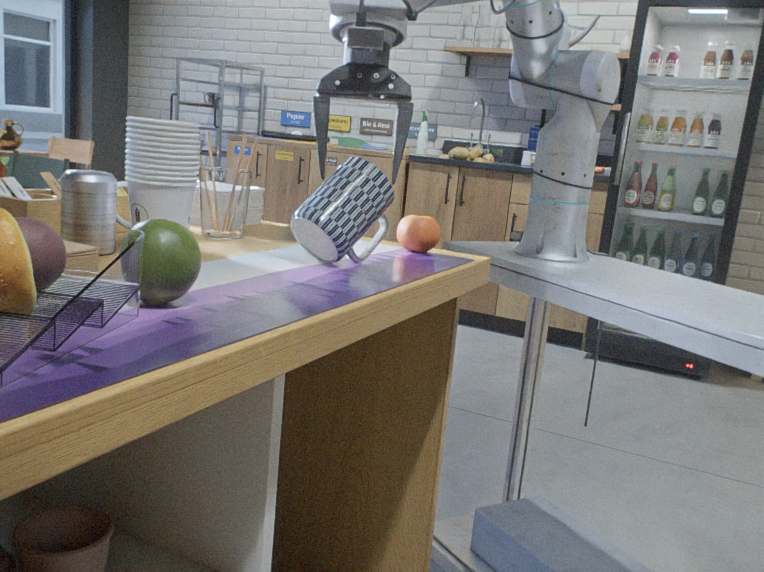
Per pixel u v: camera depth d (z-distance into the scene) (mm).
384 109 4972
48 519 683
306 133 5249
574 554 1579
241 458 743
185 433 770
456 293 1017
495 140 4677
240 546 759
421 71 4823
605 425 3040
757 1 3400
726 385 3744
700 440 2981
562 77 1520
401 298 850
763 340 1056
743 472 2717
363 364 1237
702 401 3461
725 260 3601
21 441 411
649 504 2396
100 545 642
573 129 1524
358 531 1287
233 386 582
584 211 1576
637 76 3658
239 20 5354
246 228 1190
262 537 745
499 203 4186
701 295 1337
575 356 3995
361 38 873
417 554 1243
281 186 4750
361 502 1276
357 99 959
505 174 4148
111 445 473
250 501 745
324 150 953
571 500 2369
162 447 786
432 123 4841
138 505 813
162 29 5657
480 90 4677
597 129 1543
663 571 2022
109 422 468
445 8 4698
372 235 4521
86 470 840
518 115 4595
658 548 2136
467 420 2947
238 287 769
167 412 516
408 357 1199
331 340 714
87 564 638
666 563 2063
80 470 844
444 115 4798
